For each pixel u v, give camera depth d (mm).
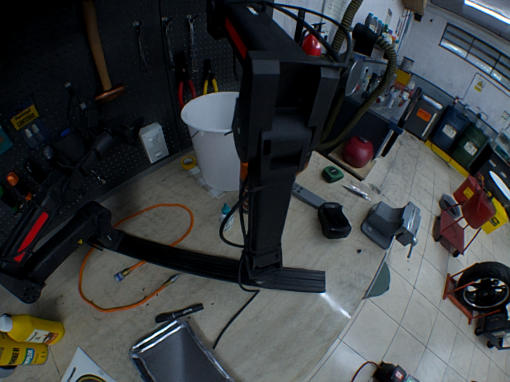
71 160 280
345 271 493
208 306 417
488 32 1015
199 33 460
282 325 398
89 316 341
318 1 654
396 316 1089
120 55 350
